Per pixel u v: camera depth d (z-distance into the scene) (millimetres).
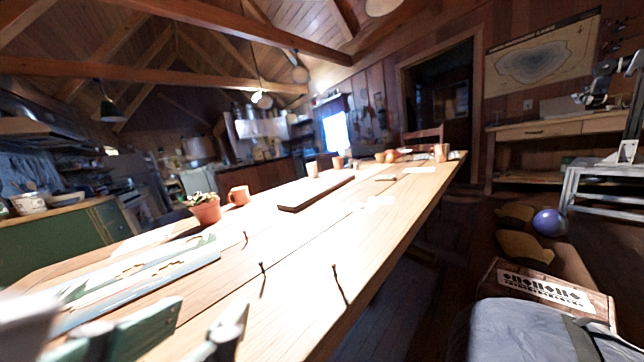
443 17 2041
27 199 1114
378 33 2691
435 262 1130
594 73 1049
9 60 1579
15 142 1573
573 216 1266
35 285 412
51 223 1175
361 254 314
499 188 2030
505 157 2040
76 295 333
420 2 2177
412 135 1637
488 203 946
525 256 512
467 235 1325
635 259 834
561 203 1243
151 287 319
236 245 439
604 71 1005
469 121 3784
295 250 371
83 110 3175
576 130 1340
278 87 3737
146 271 380
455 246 1236
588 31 1374
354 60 3154
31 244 1119
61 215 1205
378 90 2999
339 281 262
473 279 515
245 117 4833
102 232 1354
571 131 1361
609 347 172
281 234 455
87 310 284
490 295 398
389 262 299
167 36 4202
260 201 840
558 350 178
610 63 986
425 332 744
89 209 1299
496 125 1774
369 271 270
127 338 78
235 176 2178
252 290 275
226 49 4374
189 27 4218
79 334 66
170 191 5234
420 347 694
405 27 2395
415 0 2208
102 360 73
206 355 64
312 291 252
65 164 2063
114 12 2605
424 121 4435
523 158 1924
